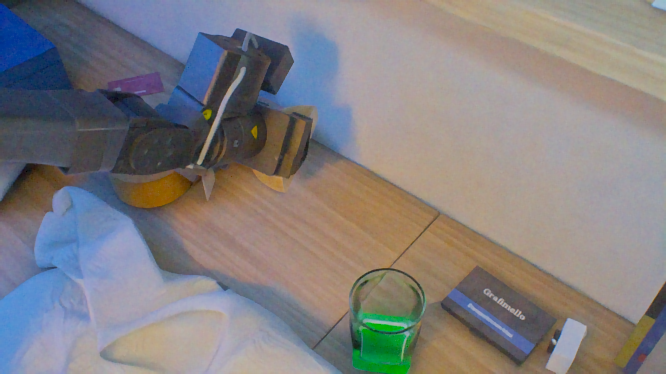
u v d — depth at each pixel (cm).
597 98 61.4
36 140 47.4
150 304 70.1
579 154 66.7
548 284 78.3
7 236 83.9
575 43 32.1
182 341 67.4
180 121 58.5
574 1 33.0
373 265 80.4
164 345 67.5
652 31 31.2
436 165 82.7
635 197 65.2
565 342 68.5
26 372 66.7
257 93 63.0
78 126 49.5
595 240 72.2
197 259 81.2
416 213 86.2
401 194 88.5
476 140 75.3
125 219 81.8
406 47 74.0
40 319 69.7
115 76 107.0
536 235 78.1
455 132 76.9
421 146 82.5
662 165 61.0
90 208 81.1
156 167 57.3
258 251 82.0
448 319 75.1
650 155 61.2
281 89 95.9
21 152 47.1
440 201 86.5
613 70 31.6
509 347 71.1
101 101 54.0
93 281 71.3
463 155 78.3
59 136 48.7
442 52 70.8
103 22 118.0
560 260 77.9
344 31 79.3
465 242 82.8
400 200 87.8
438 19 68.5
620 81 31.7
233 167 92.3
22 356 67.4
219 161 63.5
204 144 60.6
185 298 69.7
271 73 65.8
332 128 93.1
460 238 83.2
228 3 92.0
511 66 65.8
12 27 101.3
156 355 67.7
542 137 68.6
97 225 80.3
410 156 85.1
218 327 68.7
